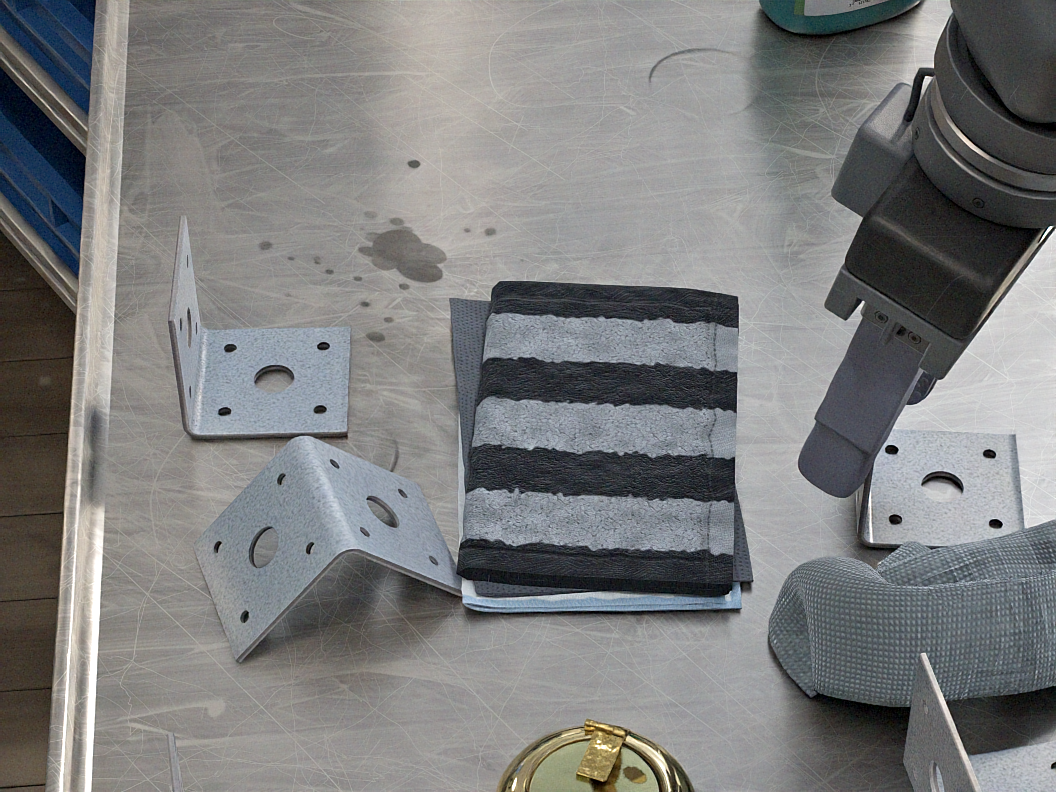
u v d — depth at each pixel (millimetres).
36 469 2114
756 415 1035
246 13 1227
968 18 804
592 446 1007
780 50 1202
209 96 1182
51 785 883
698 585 959
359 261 1102
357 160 1149
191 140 1160
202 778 912
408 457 1021
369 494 968
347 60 1200
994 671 906
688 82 1186
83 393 1016
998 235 833
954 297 827
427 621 961
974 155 821
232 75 1193
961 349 848
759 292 1086
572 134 1161
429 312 1079
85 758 917
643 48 1205
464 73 1193
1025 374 1050
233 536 970
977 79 815
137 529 995
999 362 1055
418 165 1147
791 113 1170
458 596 970
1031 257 884
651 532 975
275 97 1181
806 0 1191
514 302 1065
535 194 1132
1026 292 1085
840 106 1173
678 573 961
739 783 908
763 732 923
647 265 1099
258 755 918
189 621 962
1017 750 913
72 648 929
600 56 1201
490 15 1224
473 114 1171
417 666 946
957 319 833
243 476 1014
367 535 944
